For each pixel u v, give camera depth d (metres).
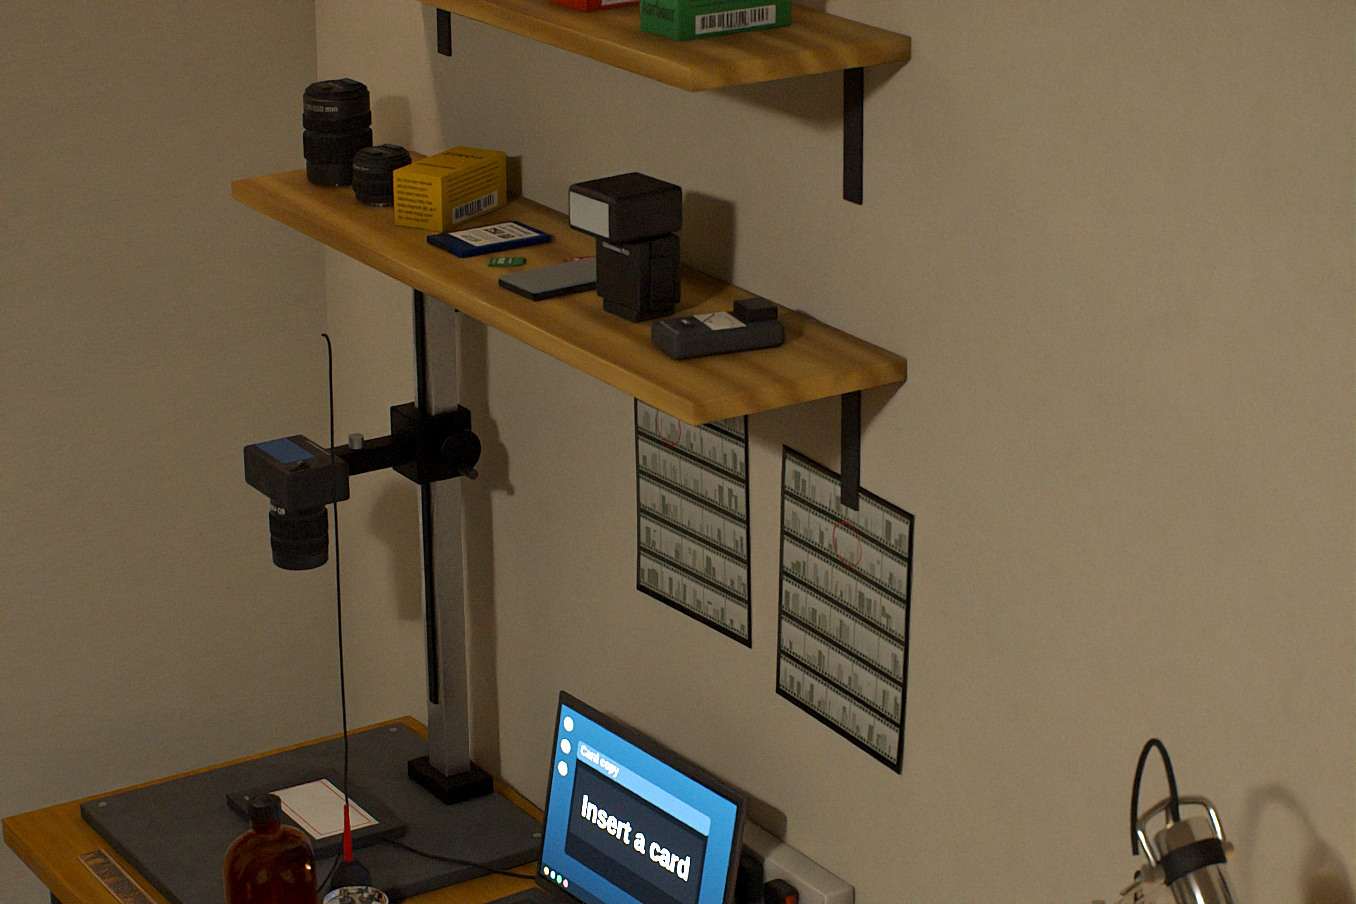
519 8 2.729
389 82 3.427
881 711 2.837
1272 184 2.269
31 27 3.365
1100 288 2.463
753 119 2.834
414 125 3.395
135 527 3.613
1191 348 2.384
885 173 2.678
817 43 2.582
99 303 3.507
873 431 2.769
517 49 3.173
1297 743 2.364
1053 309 2.519
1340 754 2.324
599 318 2.817
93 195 3.465
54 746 3.634
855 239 2.735
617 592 3.212
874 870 2.903
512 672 3.445
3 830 3.394
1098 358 2.482
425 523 3.318
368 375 3.609
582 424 3.207
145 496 3.609
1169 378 2.413
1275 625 2.361
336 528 3.166
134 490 3.599
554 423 3.256
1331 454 2.272
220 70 3.506
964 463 2.663
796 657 2.943
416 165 3.116
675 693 3.152
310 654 3.793
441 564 3.320
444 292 2.927
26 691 3.594
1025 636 2.636
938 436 2.687
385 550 3.660
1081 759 2.601
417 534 3.579
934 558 2.727
